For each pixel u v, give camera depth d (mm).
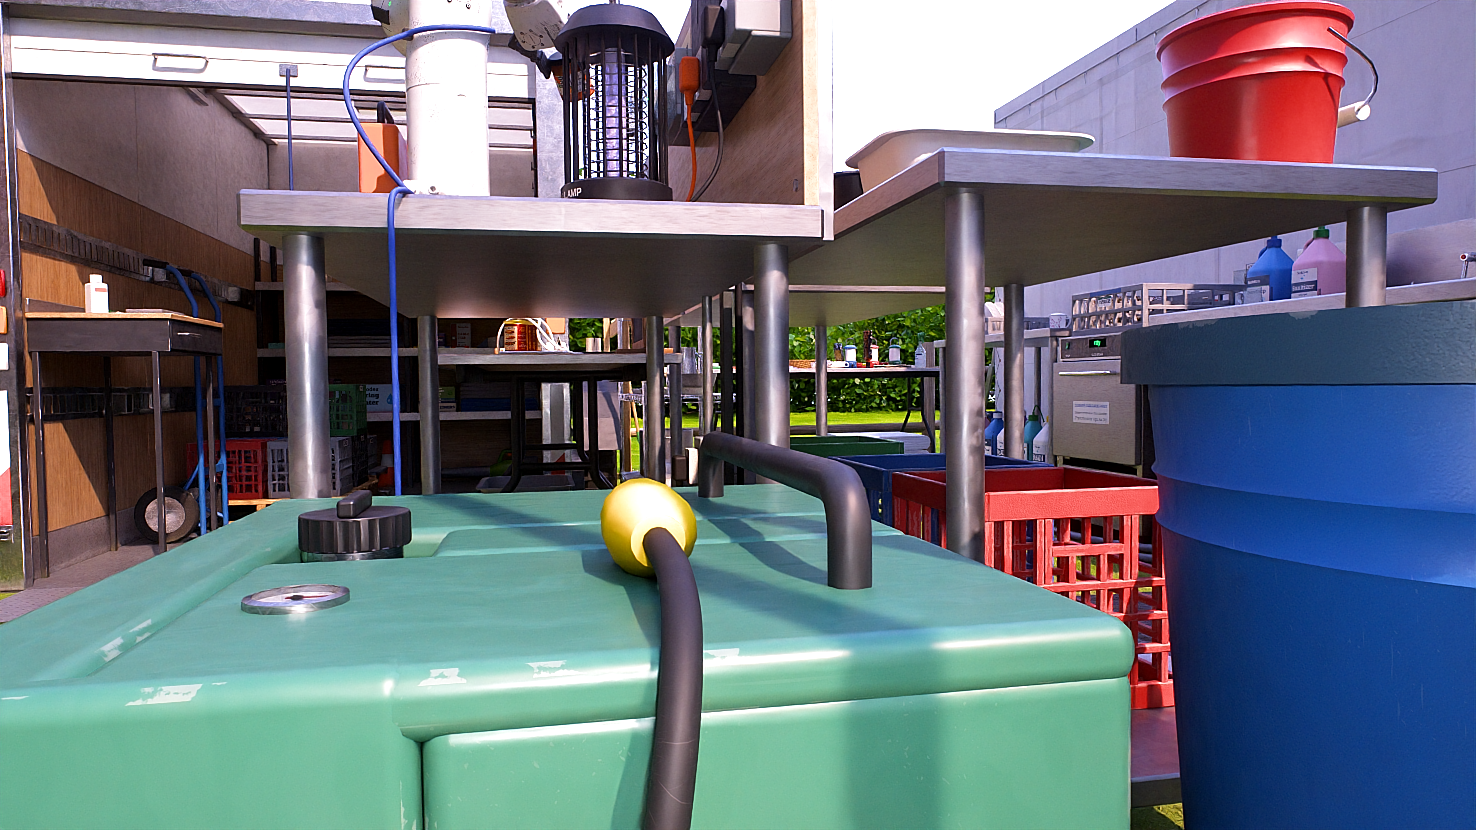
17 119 3272
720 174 1532
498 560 565
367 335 6218
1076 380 4020
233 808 334
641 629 401
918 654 388
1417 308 500
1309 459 572
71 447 3595
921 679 387
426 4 1089
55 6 3192
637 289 1554
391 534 616
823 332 3266
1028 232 1261
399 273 1299
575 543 623
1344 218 1179
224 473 4405
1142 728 1206
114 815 326
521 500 861
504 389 6339
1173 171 1008
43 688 329
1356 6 3537
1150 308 3679
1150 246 1407
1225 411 628
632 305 1864
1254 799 638
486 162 1145
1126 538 1261
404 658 362
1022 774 399
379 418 6143
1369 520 546
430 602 456
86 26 3195
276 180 6358
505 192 6668
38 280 3381
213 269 5215
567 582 499
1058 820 404
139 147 4279
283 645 383
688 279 1415
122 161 4099
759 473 641
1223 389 627
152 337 3376
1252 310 3043
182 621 425
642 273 1332
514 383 2414
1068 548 1243
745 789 375
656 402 2172
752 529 674
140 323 3366
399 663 356
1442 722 527
